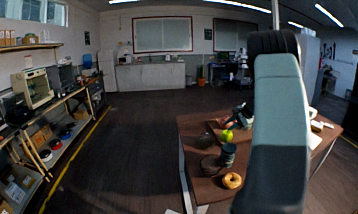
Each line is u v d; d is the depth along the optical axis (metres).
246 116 0.502
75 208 0.701
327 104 2.337
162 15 4.164
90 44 3.474
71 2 2.203
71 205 0.715
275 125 0.119
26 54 1.221
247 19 4.438
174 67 4.163
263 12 3.857
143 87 4.312
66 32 2.256
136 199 0.956
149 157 1.545
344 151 0.793
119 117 2.570
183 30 4.413
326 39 3.049
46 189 0.759
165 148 1.719
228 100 3.289
